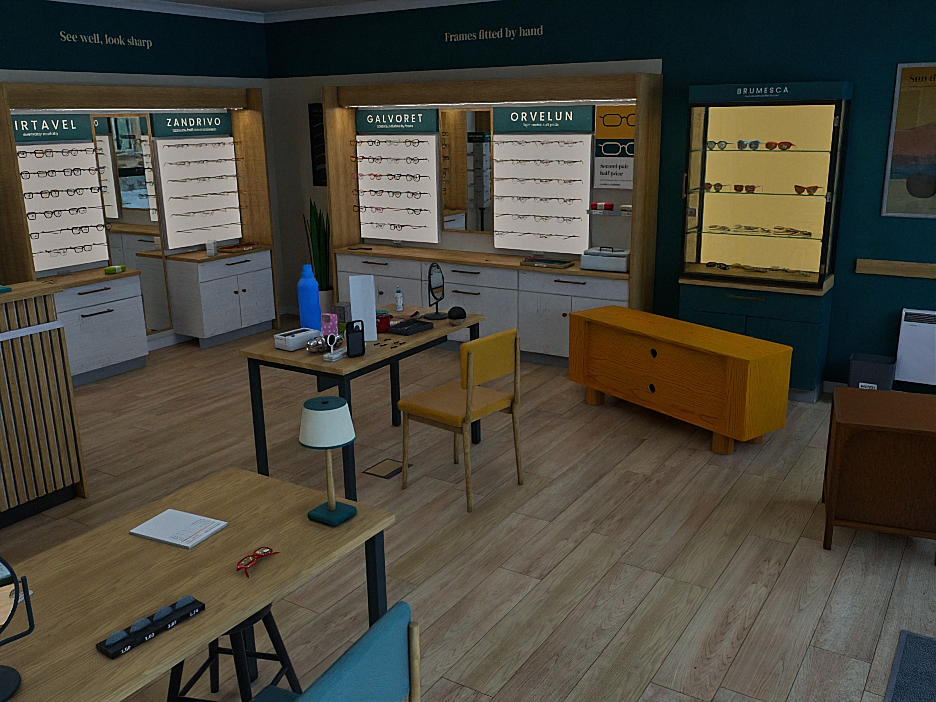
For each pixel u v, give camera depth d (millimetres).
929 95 4956
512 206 6544
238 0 6596
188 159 6955
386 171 7108
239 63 7350
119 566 2118
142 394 5862
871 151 5190
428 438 4976
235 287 7124
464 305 6599
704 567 3519
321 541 2226
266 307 7455
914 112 5017
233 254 7020
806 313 5285
